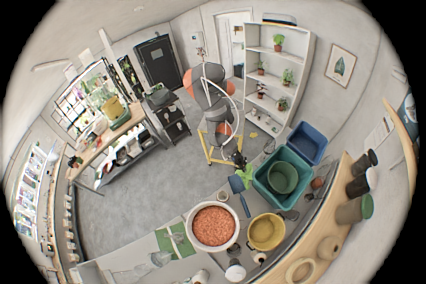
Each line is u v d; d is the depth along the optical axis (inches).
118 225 55.00
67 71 27.89
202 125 47.88
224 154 76.88
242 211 27.12
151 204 63.39
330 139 46.67
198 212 23.72
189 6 50.58
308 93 46.80
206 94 21.42
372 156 5.69
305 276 4.76
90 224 53.20
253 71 63.08
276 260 15.17
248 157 72.86
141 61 92.49
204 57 101.31
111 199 67.02
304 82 41.06
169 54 105.05
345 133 28.82
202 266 18.70
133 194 68.37
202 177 69.99
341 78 24.52
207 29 69.88
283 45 39.47
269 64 55.45
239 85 126.78
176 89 142.58
